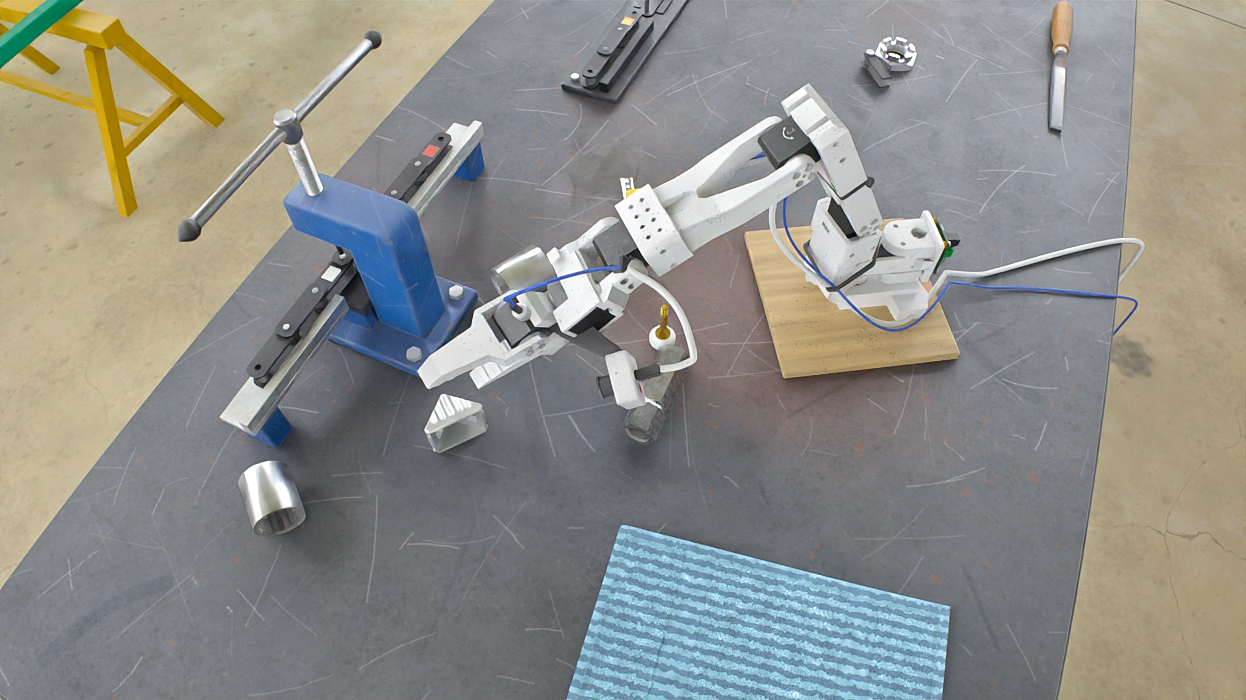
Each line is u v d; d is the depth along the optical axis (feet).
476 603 1.991
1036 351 2.385
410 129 2.902
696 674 1.886
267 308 2.475
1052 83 3.025
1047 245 2.610
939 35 3.218
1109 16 3.339
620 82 2.994
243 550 2.059
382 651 1.926
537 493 2.148
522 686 1.885
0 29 6.822
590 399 2.300
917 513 2.112
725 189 2.734
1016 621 1.954
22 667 1.880
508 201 2.706
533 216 2.669
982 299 2.489
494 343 1.854
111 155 6.088
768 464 2.191
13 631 1.928
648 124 2.907
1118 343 5.746
